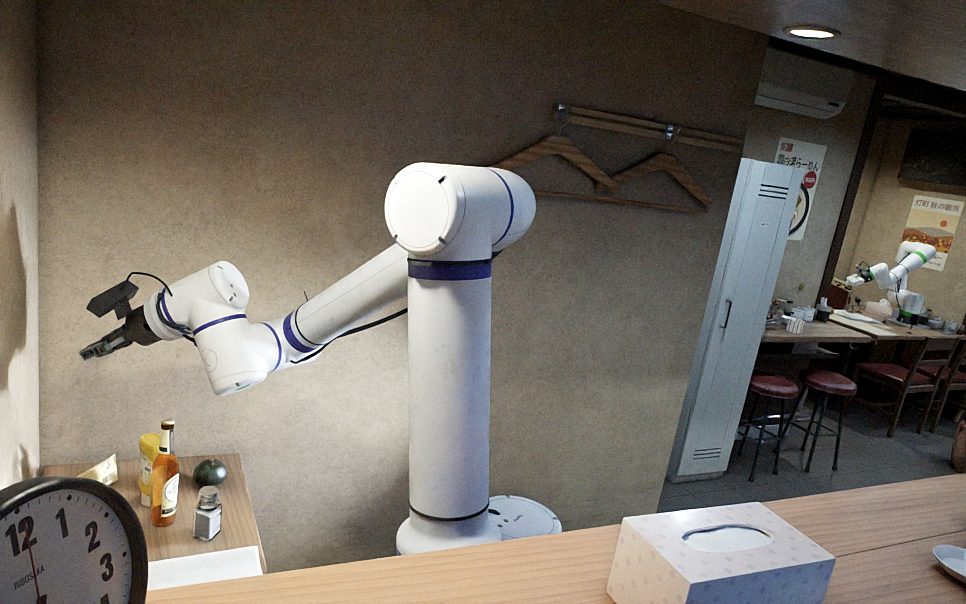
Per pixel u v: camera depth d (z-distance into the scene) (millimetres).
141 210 1459
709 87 1989
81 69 1344
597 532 901
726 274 3452
